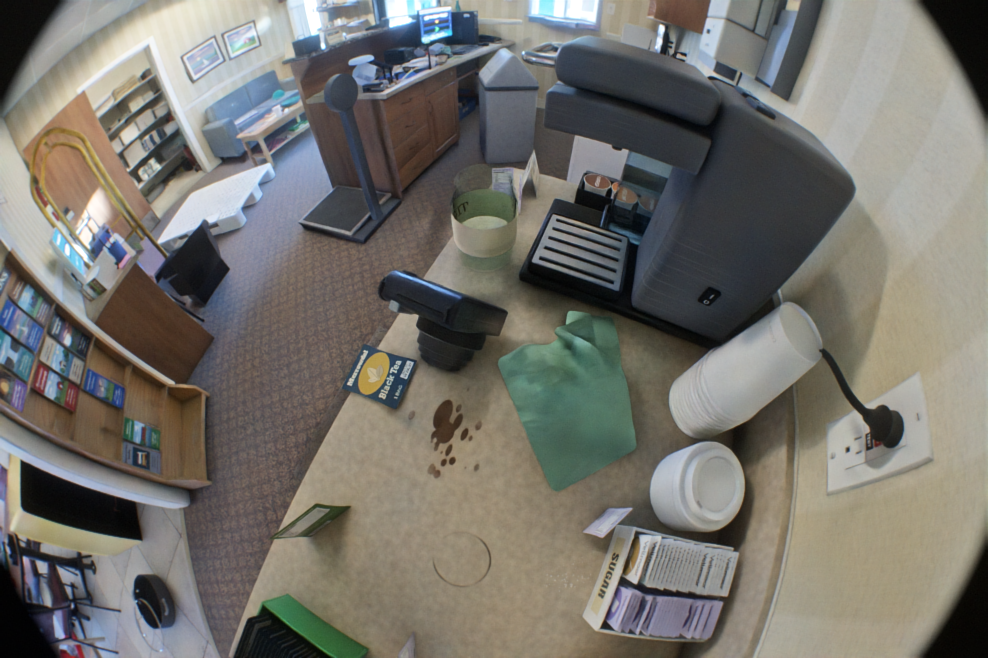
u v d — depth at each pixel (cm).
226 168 265.3
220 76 212.6
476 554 26.2
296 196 210.3
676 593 21.4
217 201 200.9
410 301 28.8
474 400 34.8
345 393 128.5
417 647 20.6
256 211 204.8
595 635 21.0
